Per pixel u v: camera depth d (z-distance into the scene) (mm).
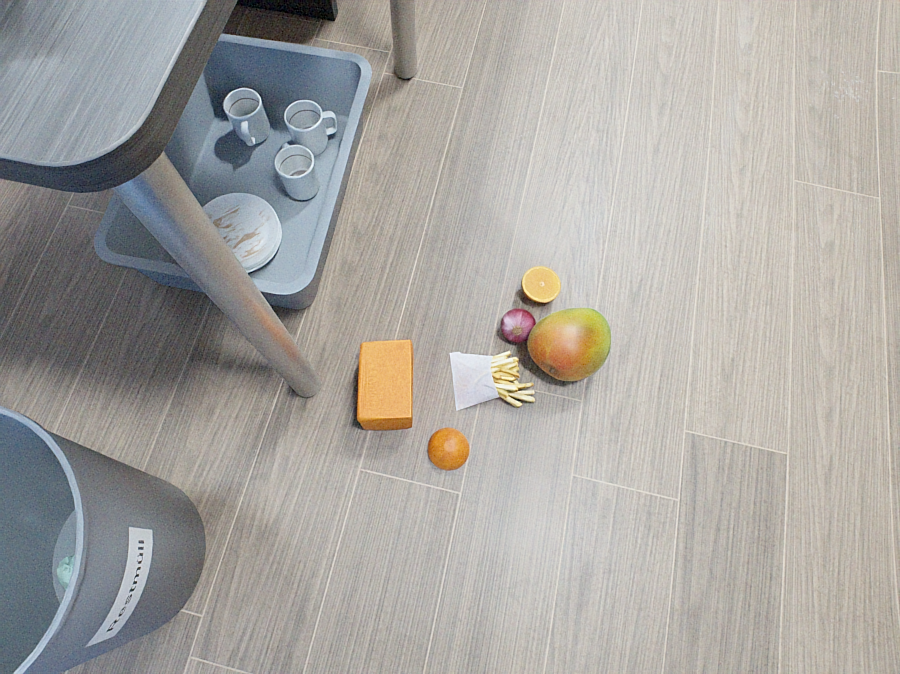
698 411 1045
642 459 1015
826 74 1312
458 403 1042
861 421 1039
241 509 983
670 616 930
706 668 905
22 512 868
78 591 571
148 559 732
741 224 1176
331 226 1116
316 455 1014
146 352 1077
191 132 1180
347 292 1121
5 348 1079
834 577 950
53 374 1062
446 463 987
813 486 1000
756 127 1259
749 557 961
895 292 1127
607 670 904
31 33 358
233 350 1079
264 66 1176
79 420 1033
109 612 653
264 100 1259
